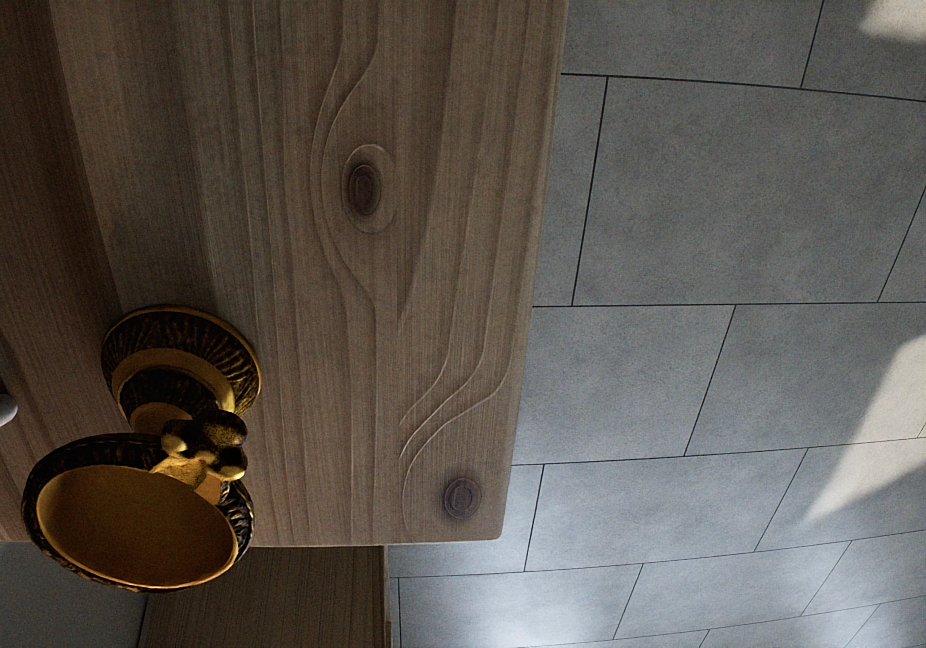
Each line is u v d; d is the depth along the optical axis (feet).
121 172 0.760
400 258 0.863
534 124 0.773
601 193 3.623
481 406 1.024
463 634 6.203
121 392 0.858
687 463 4.995
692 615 6.416
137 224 0.801
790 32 3.163
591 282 3.957
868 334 4.401
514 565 5.575
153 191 0.778
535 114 0.766
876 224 3.876
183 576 0.805
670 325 4.196
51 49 0.668
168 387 0.840
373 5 0.681
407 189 0.808
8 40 0.655
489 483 1.130
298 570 3.733
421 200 0.818
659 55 3.200
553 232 3.741
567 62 3.192
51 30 0.656
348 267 0.864
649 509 5.286
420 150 0.781
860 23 3.148
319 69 0.715
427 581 5.614
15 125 0.711
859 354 4.504
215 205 0.797
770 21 3.126
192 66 0.698
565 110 3.335
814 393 4.687
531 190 0.822
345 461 1.071
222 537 0.799
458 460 1.090
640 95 3.315
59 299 0.852
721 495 5.277
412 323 0.924
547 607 6.033
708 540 5.640
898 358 4.568
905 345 4.499
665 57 3.208
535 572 5.666
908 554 6.261
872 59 3.264
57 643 2.479
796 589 6.362
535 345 4.197
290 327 0.911
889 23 3.152
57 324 0.875
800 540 5.820
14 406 0.925
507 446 1.083
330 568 3.758
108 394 0.954
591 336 4.193
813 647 7.277
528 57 0.727
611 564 5.703
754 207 3.745
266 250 0.839
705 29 3.136
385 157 0.782
